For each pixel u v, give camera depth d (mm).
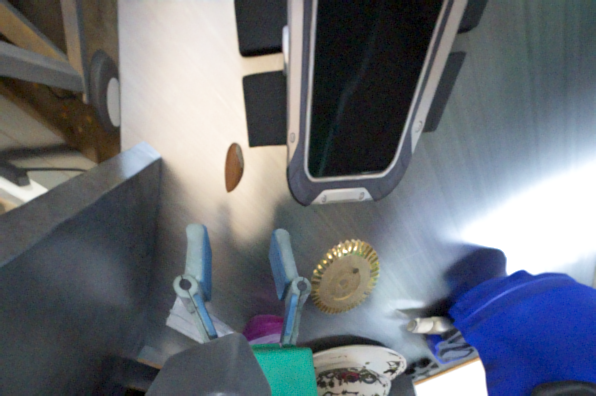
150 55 103
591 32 98
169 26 97
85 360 137
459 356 262
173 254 185
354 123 101
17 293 71
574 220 162
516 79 109
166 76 108
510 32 98
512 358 162
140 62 105
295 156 112
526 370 152
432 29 81
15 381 85
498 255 185
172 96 114
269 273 200
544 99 114
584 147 129
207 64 105
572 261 190
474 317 191
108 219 104
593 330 131
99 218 97
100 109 505
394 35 82
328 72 89
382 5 77
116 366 203
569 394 127
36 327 85
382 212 158
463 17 89
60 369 113
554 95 113
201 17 95
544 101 115
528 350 153
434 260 189
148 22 96
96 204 92
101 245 107
